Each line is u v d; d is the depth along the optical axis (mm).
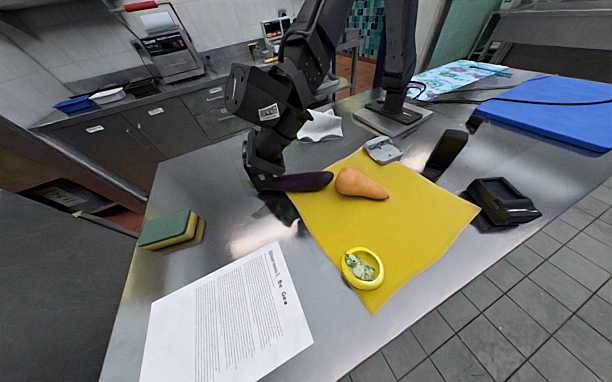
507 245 261
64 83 1306
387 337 210
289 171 439
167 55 1141
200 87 1192
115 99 1121
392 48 369
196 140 1438
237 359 214
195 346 228
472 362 756
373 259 254
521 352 757
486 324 830
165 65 1146
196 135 1411
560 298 857
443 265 254
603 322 785
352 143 485
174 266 307
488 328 820
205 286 277
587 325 785
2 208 367
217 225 355
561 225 1084
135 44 1295
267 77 194
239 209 376
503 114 460
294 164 456
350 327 221
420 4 2103
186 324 246
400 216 315
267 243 314
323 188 384
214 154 539
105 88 1266
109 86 1326
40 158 1039
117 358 230
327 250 290
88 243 488
